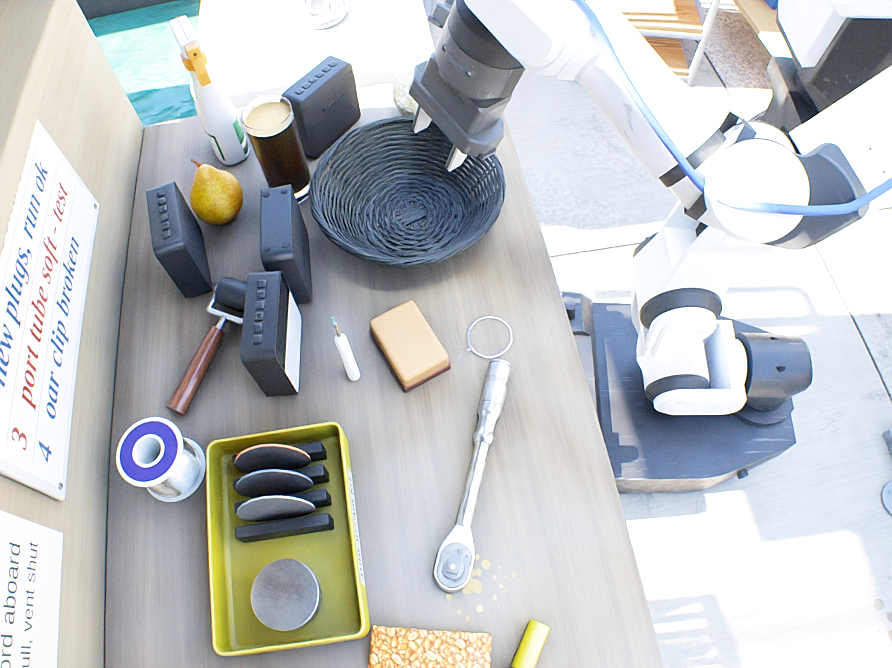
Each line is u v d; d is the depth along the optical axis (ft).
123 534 2.137
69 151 2.297
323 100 2.780
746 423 4.666
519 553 2.107
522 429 2.321
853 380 5.412
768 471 5.034
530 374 2.427
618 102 1.582
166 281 2.657
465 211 2.780
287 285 2.333
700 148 1.549
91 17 11.224
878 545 4.690
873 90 1.342
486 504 2.190
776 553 4.706
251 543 2.116
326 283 2.637
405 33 4.709
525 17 1.505
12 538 1.609
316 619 1.995
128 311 2.587
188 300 2.608
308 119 2.764
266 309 2.161
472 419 2.343
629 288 5.913
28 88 1.095
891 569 4.590
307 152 2.938
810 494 4.924
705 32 6.588
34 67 1.123
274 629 1.864
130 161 2.910
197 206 2.637
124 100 2.905
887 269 6.002
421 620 2.005
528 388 2.399
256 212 2.828
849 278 5.950
